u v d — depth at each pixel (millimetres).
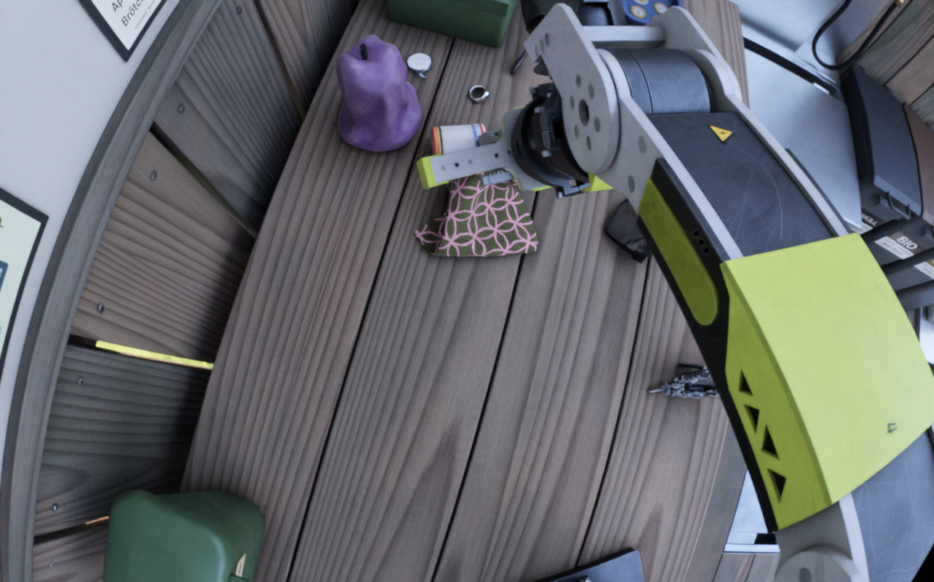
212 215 475
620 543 437
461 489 457
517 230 513
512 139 346
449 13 544
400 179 535
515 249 504
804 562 83
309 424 470
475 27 553
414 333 493
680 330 493
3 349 208
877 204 881
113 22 232
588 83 193
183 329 470
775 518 98
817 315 109
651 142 161
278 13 471
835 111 940
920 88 862
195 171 432
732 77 182
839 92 968
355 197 530
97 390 338
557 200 529
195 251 459
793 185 146
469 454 466
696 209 138
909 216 819
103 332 336
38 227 224
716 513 1225
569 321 496
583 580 410
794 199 142
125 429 388
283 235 519
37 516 260
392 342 491
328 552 437
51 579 267
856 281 114
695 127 168
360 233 519
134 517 296
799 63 983
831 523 79
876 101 892
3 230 196
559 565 433
